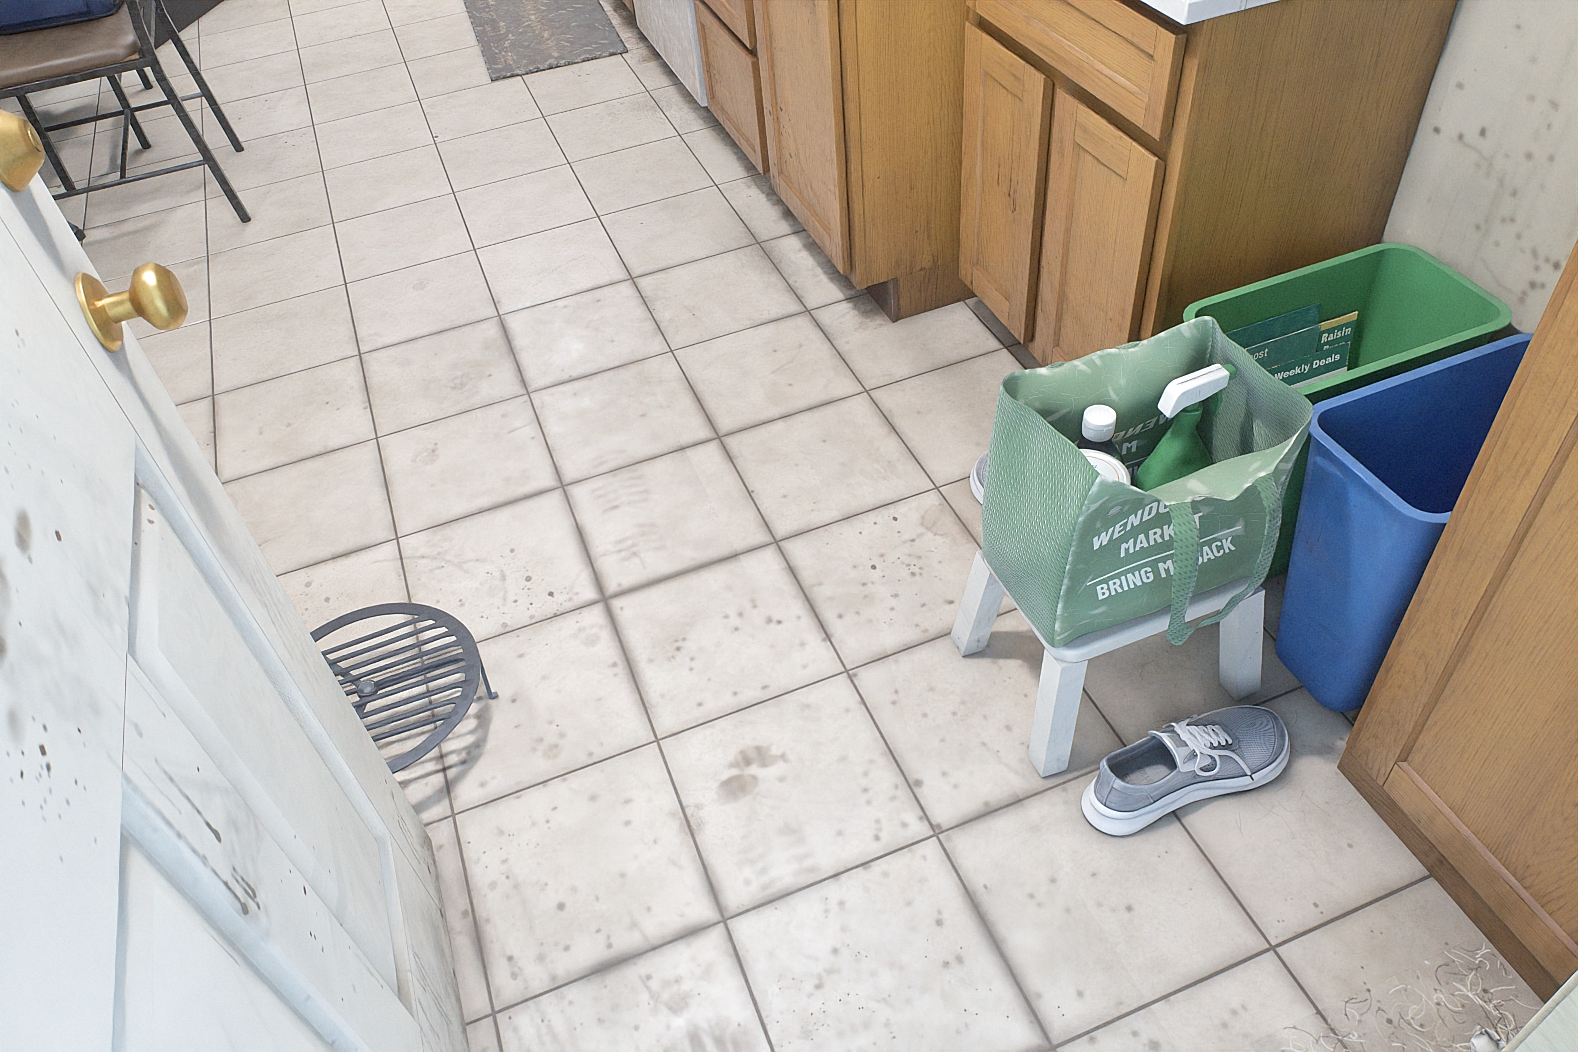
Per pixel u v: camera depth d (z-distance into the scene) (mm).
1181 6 1373
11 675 589
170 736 776
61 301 846
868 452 2119
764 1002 1419
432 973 1330
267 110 3406
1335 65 1523
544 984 1458
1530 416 1074
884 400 2222
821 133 2178
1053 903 1478
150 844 713
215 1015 707
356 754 1315
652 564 1963
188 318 2633
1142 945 1431
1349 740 1529
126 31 2635
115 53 2587
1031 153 1847
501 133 3172
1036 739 1589
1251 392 1437
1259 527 1475
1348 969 1389
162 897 688
